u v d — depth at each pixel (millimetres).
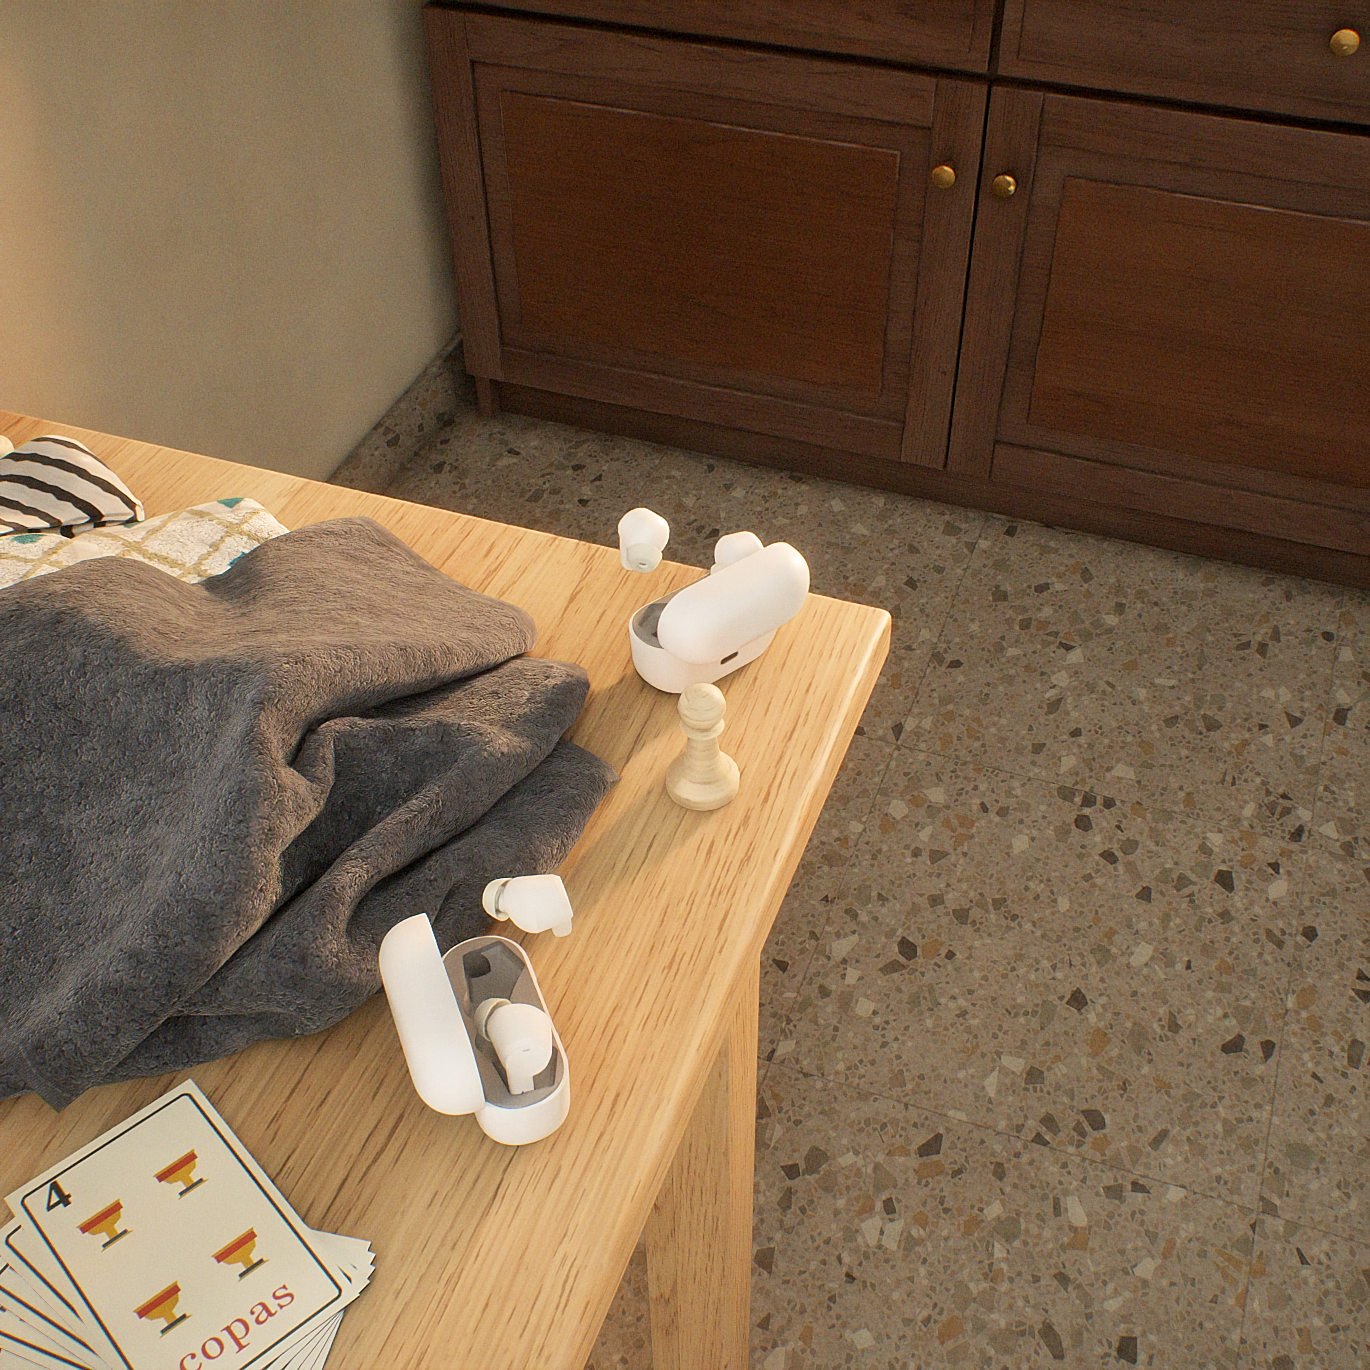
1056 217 1631
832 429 1888
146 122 1427
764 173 1706
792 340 1830
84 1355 452
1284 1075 1379
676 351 1896
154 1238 475
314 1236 476
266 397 1710
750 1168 921
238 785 513
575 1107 508
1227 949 1473
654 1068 518
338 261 1780
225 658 552
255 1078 518
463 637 618
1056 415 1774
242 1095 513
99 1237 476
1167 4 1454
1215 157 1530
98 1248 473
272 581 633
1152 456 1772
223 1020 517
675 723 629
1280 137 1497
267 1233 476
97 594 591
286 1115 508
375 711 605
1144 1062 1390
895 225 1698
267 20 1557
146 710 552
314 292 1749
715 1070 790
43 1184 488
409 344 1978
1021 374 1762
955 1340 1219
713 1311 966
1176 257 1609
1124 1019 1421
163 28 1419
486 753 562
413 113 1856
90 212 1387
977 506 1937
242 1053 524
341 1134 503
